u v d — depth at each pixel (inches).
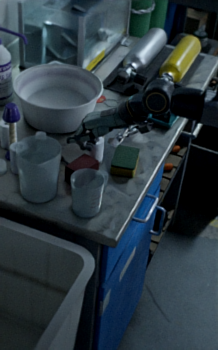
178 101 46.92
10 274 53.89
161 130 62.62
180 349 80.25
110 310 62.06
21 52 70.15
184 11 142.44
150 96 47.20
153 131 62.35
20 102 60.35
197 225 101.54
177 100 46.92
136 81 68.61
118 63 74.90
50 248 49.50
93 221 50.02
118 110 49.53
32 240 49.88
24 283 53.78
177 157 84.94
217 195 100.79
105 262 52.55
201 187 101.44
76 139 50.20
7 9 67.16
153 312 85.14
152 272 91.57
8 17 67.96
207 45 142.21
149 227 70.53
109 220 50.27
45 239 49.40
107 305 59.39
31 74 63.51
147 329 82.59
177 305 86.53
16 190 52.64
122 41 79.39
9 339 55.63
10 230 50.34
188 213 103.98
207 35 139.21
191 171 100.25
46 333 41.65
